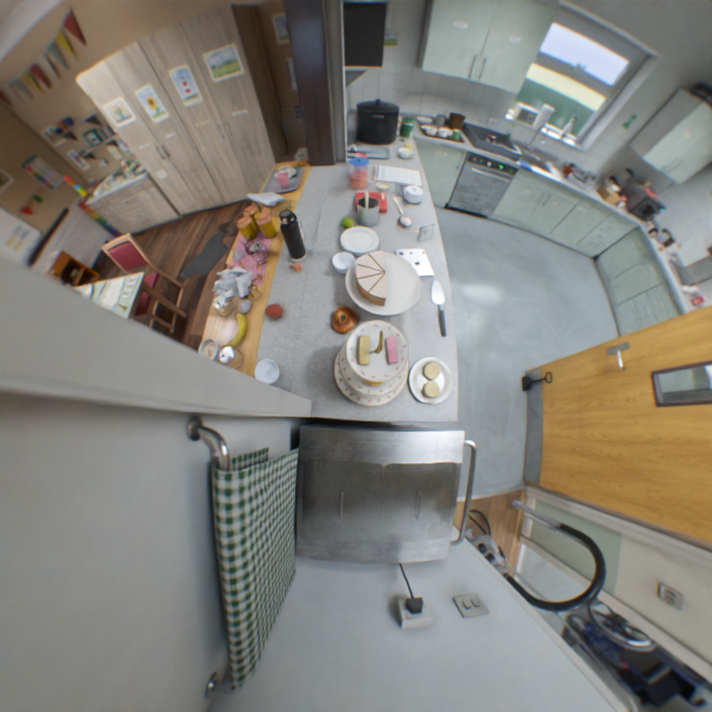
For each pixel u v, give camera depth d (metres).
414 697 0.155
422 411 0.780
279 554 0.372
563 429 1.129
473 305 1.875
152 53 0.543
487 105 1.176
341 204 1.049
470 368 1.727
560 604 0.456
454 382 0.804
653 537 0.380
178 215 2.203
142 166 1.435
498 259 2.031
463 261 2.005
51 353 0.050
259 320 0.876
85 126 0.958
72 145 1.061
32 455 0.061
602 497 0.678
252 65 0.820
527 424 1.571
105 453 0.120
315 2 0.307
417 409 0.782
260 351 0.842
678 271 1.050
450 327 0.860
